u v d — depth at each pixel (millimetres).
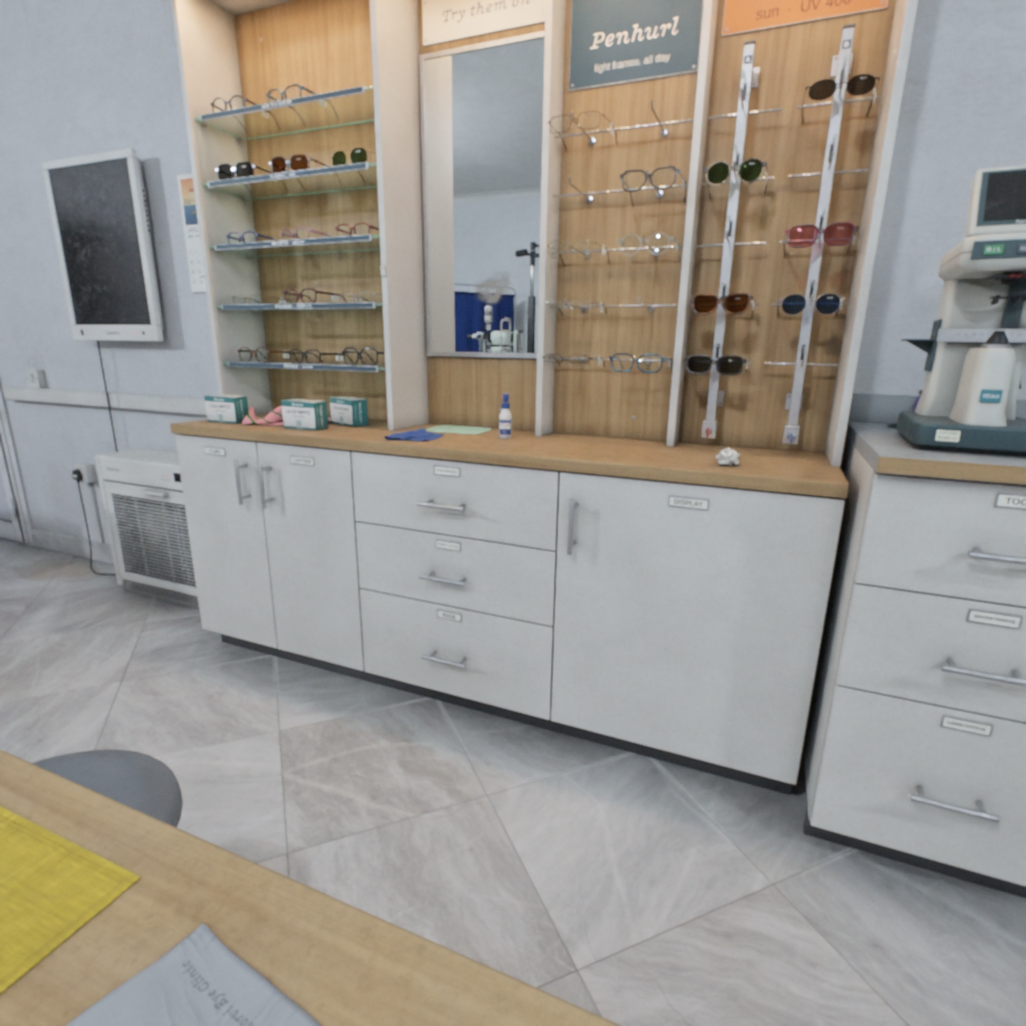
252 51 1890
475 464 1490
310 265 2002
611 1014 970
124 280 2311
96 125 2267
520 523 1481
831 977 1033
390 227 1662
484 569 1556
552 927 1114
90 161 2220
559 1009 277
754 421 1583
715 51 1416
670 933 1106
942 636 1069
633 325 1643
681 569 1349
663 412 1669
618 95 1518
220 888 336
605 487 1372
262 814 1370
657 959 1059
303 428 1779
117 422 2640
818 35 1334
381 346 1972
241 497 1785
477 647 1627
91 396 2608
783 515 1236
